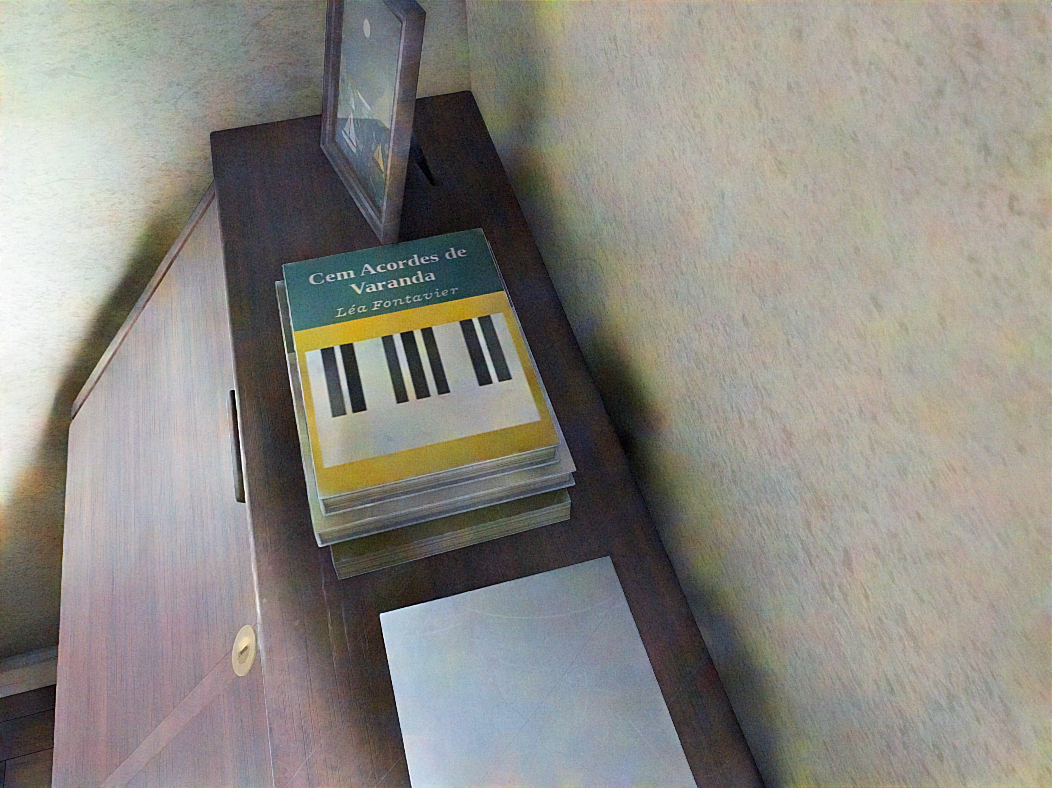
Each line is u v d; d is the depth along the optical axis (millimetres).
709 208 431
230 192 782
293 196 778
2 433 1171
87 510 901
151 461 802
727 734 490
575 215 671
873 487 339
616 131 540
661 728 348
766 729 508
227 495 667
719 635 553
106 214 975
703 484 523
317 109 949
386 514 535
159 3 828
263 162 808
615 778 336
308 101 940
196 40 862
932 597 317
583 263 678
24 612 1475
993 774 304
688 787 334
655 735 346
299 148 821
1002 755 296
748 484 457
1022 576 268
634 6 469
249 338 675
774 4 335
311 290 624
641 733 347
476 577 550
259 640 530
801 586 421
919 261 283
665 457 583
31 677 1600
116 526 827
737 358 437
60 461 1237
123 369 930
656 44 452
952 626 308
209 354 764
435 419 553
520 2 695
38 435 1190
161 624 697
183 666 649
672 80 442
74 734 773
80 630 828
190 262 860
